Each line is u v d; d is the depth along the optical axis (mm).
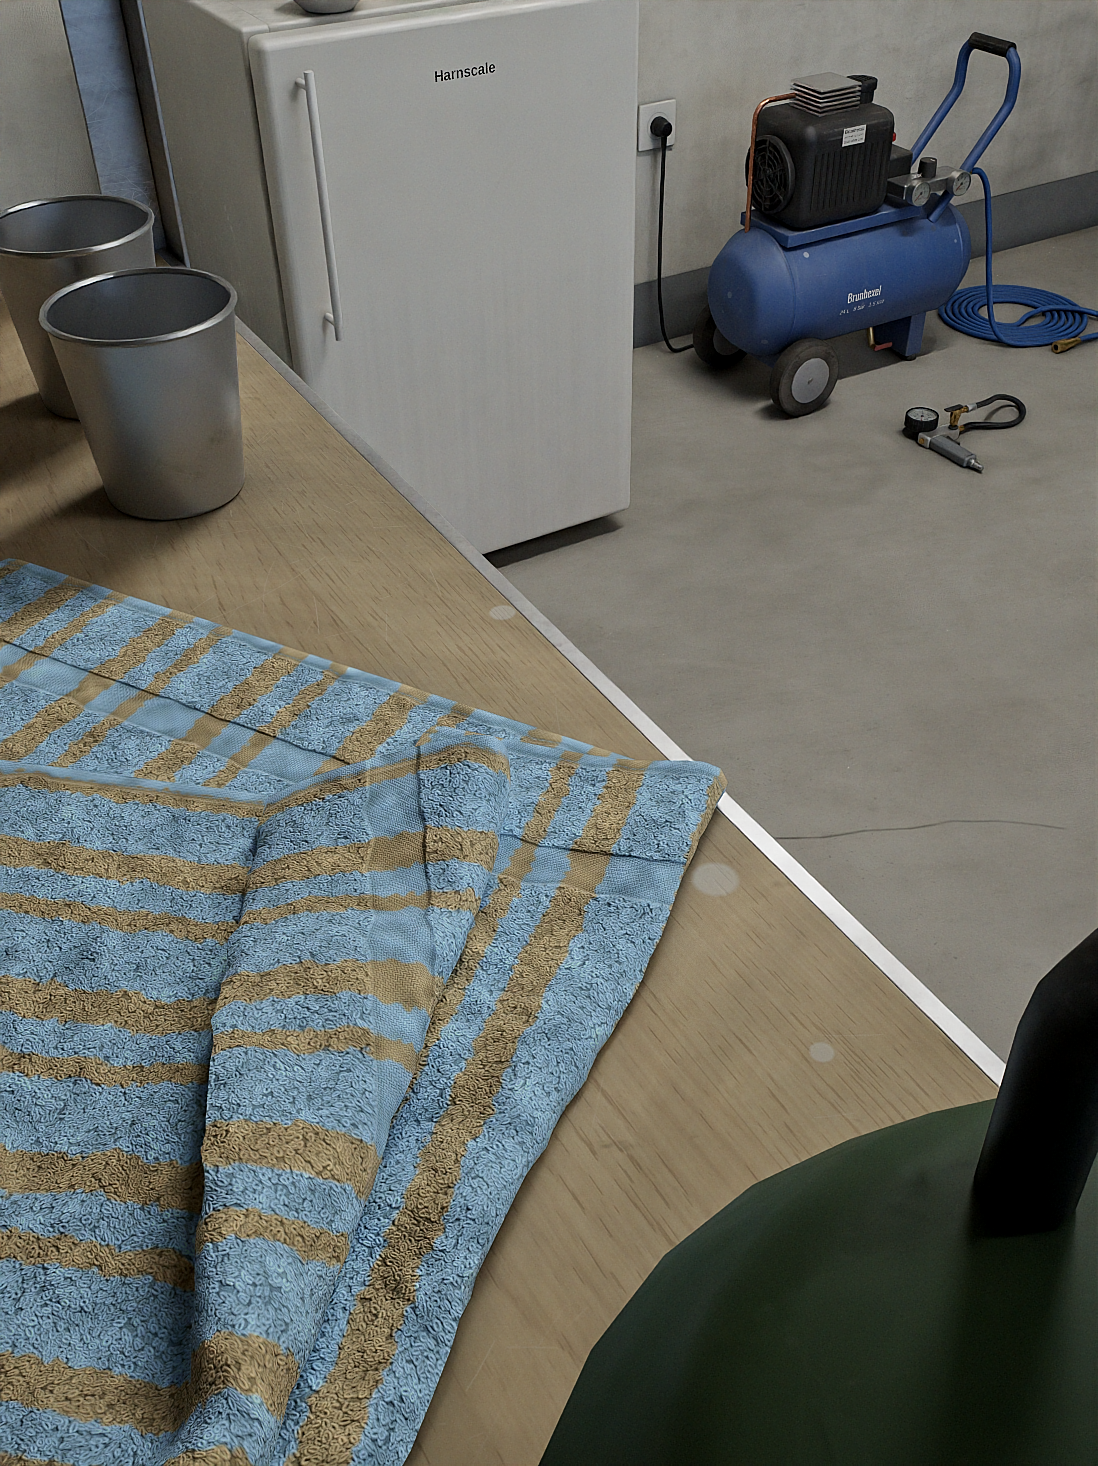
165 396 567
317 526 602
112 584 569
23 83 2170
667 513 2485
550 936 404
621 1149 359
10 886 425
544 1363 316
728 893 429
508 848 434
